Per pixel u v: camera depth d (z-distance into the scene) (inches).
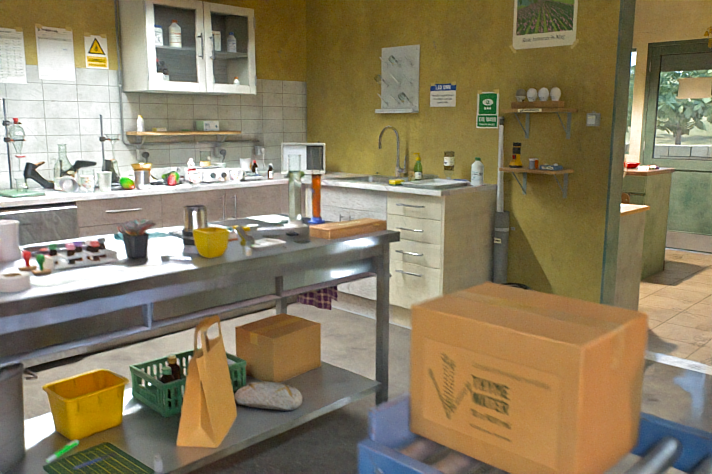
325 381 107.92
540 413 37.21
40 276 73.44
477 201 157.88
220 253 83.92
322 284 98.40
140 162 170.35
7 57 144.90
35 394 123.79
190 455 83.91
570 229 151.81
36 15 148.19
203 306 82.65
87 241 80.62
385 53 183.14
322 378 109.18
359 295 171.03
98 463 81.68
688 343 153.49
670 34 256.48
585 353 35.11
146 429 90.97
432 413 42.79
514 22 155.29
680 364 140.12
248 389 98.28
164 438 88.39
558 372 36.13
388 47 182.75
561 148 150.96
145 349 148.31
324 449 103.23
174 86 160.36
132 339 153.31
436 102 173.62
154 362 103.10
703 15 247.74
